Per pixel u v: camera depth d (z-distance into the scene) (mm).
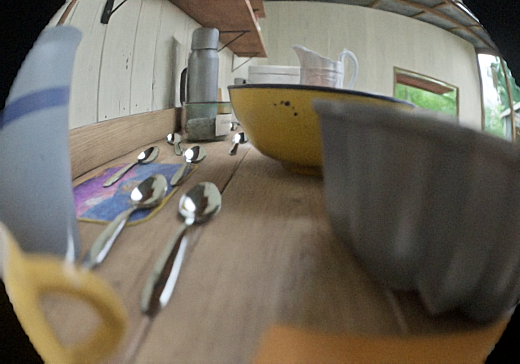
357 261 176
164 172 357
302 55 868
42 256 107
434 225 92
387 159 100
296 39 2972
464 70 2805
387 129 95
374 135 102
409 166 93
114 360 85
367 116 97
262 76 1862
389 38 2845
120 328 69
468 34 2283
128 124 475
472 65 2737
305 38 2960
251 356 102
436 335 101
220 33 1008
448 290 85
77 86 316
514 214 59
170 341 105
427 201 93
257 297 141
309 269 168
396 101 268
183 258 176
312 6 2800
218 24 870
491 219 69
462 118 3064
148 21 492
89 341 64
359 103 100
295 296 143
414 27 2725
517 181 56
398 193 100
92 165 369
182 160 430
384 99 262
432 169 87
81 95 334
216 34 665
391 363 65
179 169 341
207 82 689
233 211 249
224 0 603
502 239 67
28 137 89
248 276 159
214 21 824
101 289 64
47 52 81
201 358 99
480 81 2777
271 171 382
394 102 269
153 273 144
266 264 172
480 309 79
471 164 67
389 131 95
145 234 198
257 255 182
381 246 114
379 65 2989
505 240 65
